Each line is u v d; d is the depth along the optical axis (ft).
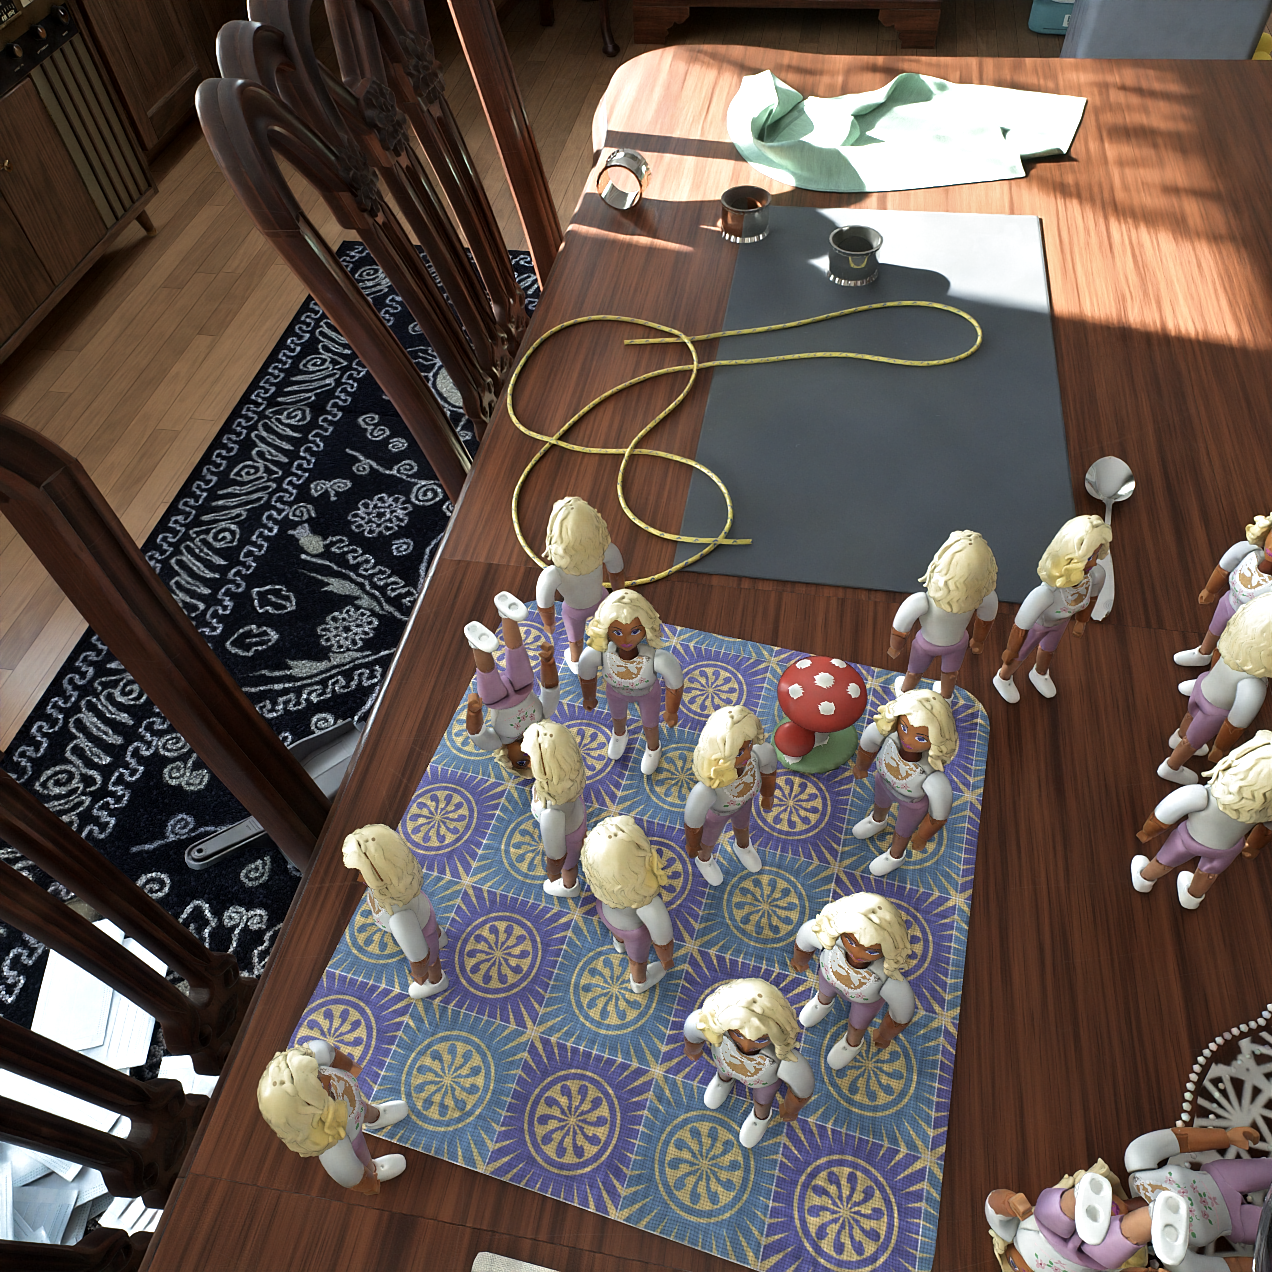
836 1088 1.517
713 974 1.633
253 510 6.071
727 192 2.990
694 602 2.136
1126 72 3.560
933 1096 1.504
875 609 2.100
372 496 6.100
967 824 1.778
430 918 1.491
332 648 5.370
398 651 2.180
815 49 9.771
